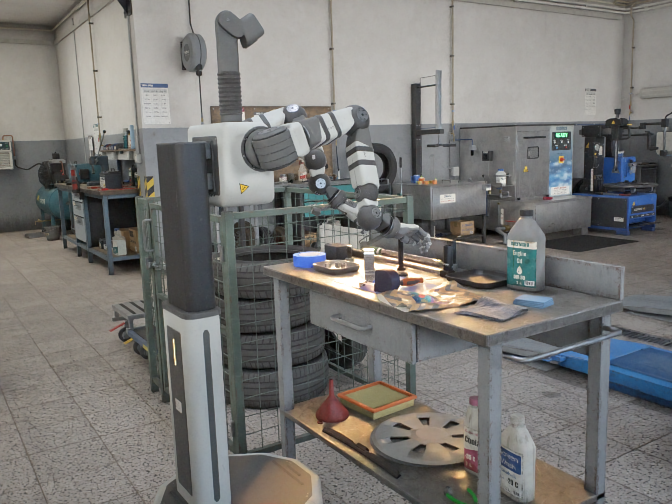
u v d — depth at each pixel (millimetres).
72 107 10474
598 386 1735
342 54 7717
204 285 1774
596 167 8687
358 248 3299
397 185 8097
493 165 8409
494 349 1490
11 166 10584
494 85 9117
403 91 8269
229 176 1734
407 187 7938
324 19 7530
